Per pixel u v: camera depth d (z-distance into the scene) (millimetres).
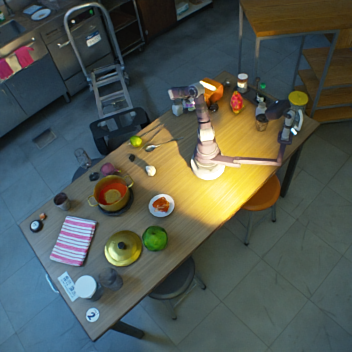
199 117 1276
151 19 3389
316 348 1616
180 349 1720
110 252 1313
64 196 1481
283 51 3220
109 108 3021
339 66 2272
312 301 1769
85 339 1813
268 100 1713
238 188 1433
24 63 2492
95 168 1616
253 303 1818
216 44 3438
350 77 2185
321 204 2133
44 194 2513
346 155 2342
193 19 3848
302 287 1827
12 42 2344
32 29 2427
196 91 1212
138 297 1202
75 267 1308
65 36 2664
